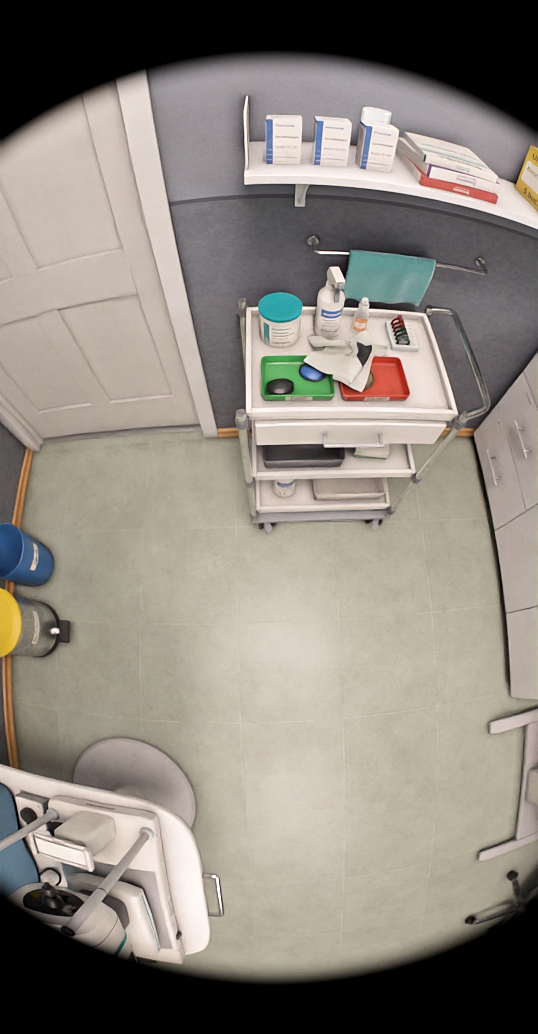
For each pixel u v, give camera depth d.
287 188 0.710
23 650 1.291
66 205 0.711
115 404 1.627
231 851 1.253
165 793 1.306
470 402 1.581
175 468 1.776
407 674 1.502
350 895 1.164
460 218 0.745
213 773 1.374
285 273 0.977
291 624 1.569
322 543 1.673
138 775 1.325
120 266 0.950
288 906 1.147
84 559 1.642
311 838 1.278
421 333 1.016
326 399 0.925
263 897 1.166
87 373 1.403
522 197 0.557
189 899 0.624
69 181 0.639
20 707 1.420
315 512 1.607
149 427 1.832
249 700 1.473
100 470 1.774
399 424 0.941
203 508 1.718
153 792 1.303
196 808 1.319
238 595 1.604
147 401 1.630
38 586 1.599
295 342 0.990
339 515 1.604
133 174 0.662
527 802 1.237
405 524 1.700
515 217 0.524
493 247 0.815
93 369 1.405
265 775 1.374
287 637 1.553
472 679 1.487
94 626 1.553
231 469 1.775
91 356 1.331
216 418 1.693
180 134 0.539
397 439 1.009
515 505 1.414
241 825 1.298
